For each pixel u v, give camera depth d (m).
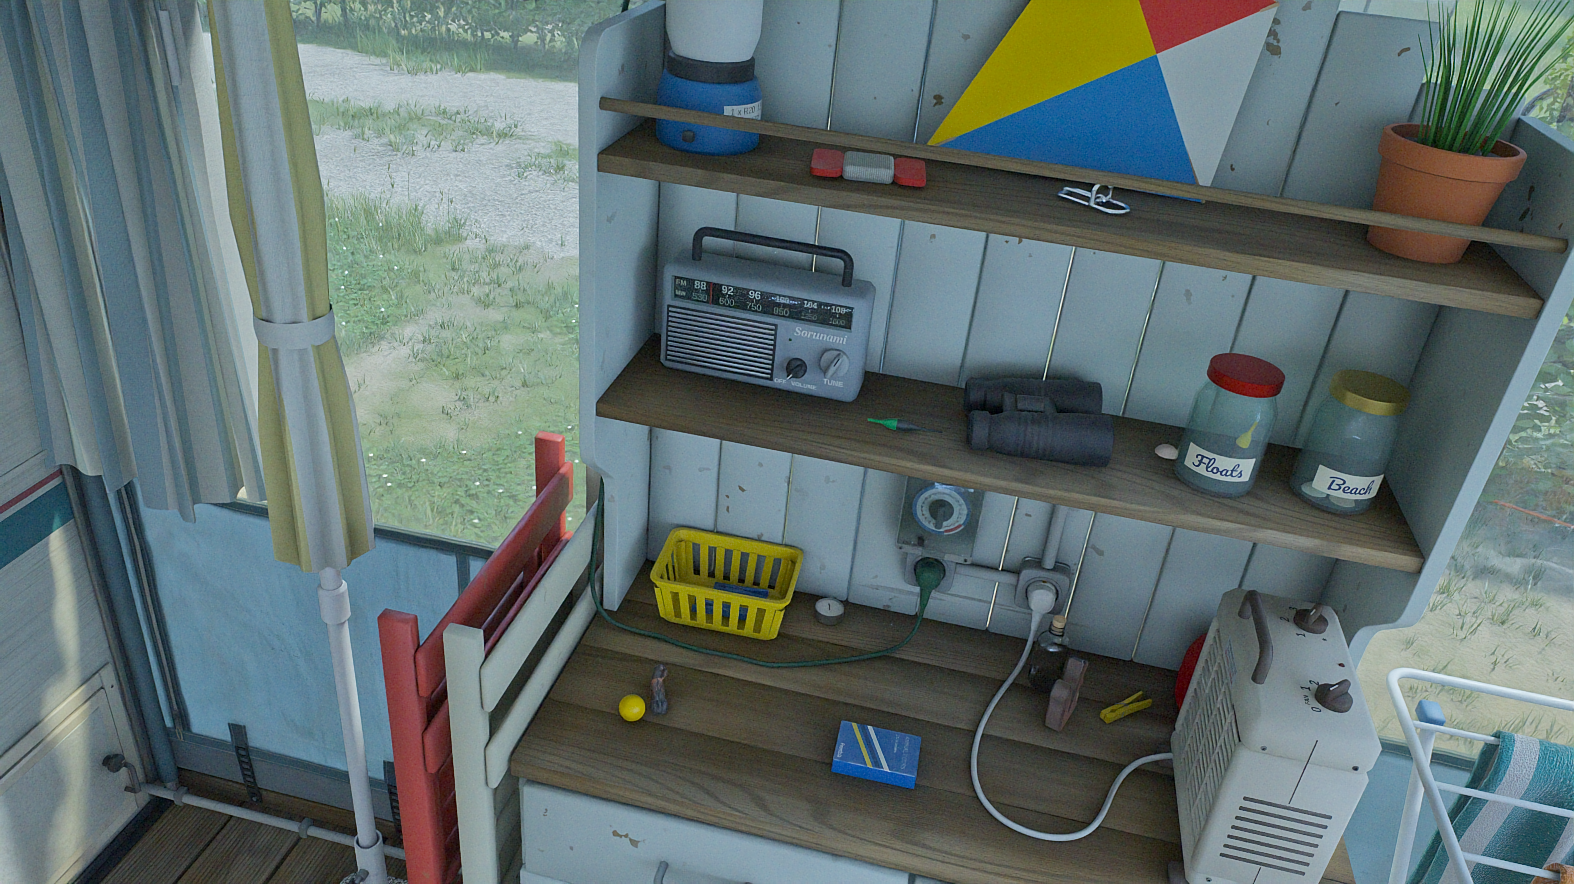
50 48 1.365
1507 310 0.953
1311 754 1.010
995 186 1.088
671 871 1.225
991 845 1.165
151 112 1.381
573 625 1.357
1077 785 1.248
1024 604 1.399
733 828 1.182
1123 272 1.203
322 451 1.272
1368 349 1.185
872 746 1.243
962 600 1.452
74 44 1.344
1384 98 1.069
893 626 1.460
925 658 1.411
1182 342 1.226
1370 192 1.111
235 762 2.067
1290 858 1.073
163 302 1.527
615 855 1.233
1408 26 1.037
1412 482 1.141
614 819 1.205
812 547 1.464
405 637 1.114
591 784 1.198
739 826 1.178
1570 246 0.919
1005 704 1.351
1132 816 1.216
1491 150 1.011
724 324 1.231
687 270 1.217
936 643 1.438
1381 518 1.136
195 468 1.647
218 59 1.069
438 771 1.346
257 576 1.825
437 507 3.878
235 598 1.864
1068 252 1.206
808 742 1.268
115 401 1.651
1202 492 1.149
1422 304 1.151
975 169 1.133
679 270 1.218
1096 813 1.215
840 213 1.241
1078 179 0.984
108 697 1.923
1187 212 1.070
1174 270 1.190
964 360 1.373
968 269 1.239
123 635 1.914
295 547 1.345
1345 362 1.197
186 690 1.994
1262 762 1.027
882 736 1.258
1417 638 3.716
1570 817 1.132
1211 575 1.354
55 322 1.575
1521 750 1.202
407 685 1.147
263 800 2.116
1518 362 0.969
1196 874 1.113
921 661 1.406
